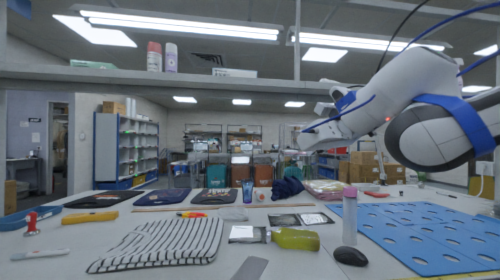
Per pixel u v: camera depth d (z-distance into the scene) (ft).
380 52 4.785
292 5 5.938
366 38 4.172
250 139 24.747
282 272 1.715
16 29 7.440
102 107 13.049
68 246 2.086
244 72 2.973
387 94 1.076
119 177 13.244
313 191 4.144
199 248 1.942
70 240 2.212
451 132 0.757
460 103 0.745
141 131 16.115
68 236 2.304
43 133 13.374
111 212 2.837
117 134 12.442
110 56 9.701
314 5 5.924
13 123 13.119
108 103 12.649
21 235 2.312
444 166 0.821
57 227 2.537
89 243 2.153
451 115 0.757
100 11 3.437
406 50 1.031
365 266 1.816
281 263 1.843
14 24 7.103
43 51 9.107
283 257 1.941
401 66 1.010
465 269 1.753
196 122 25.077
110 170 12.433
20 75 2.500
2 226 2.389
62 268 1.727
